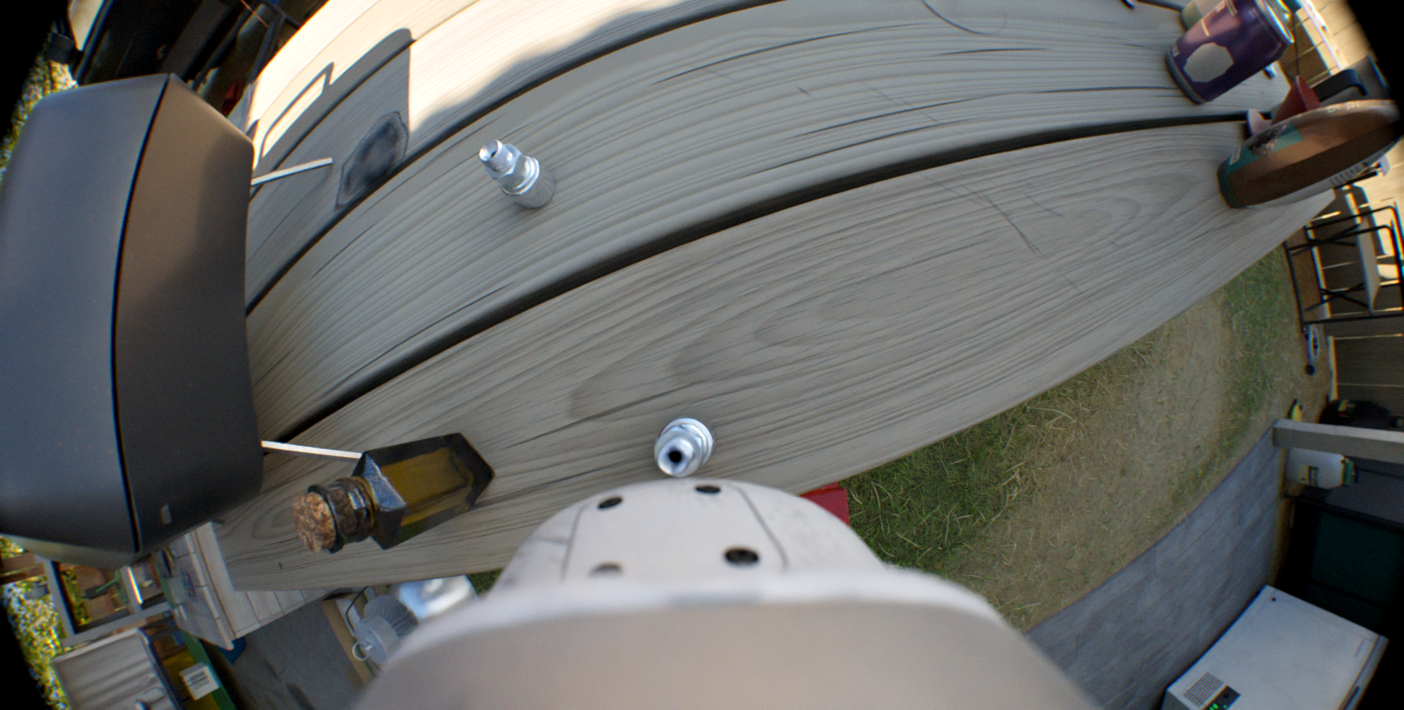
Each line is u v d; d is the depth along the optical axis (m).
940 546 0.879
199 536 0.558
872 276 0.184
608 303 0.199
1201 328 0.752
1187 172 0.152
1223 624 0.665
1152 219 0.160
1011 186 0.174
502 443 0.206
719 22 0.192
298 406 0.230
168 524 0.073
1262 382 0.682
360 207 0.221
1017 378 0.175
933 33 0.177
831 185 0.196
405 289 0.214
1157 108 0.153
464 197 0.209
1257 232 0.137
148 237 0.073
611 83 0.199
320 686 1.173
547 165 0.203
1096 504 0.815
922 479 0.884
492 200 0.207
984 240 0.177
